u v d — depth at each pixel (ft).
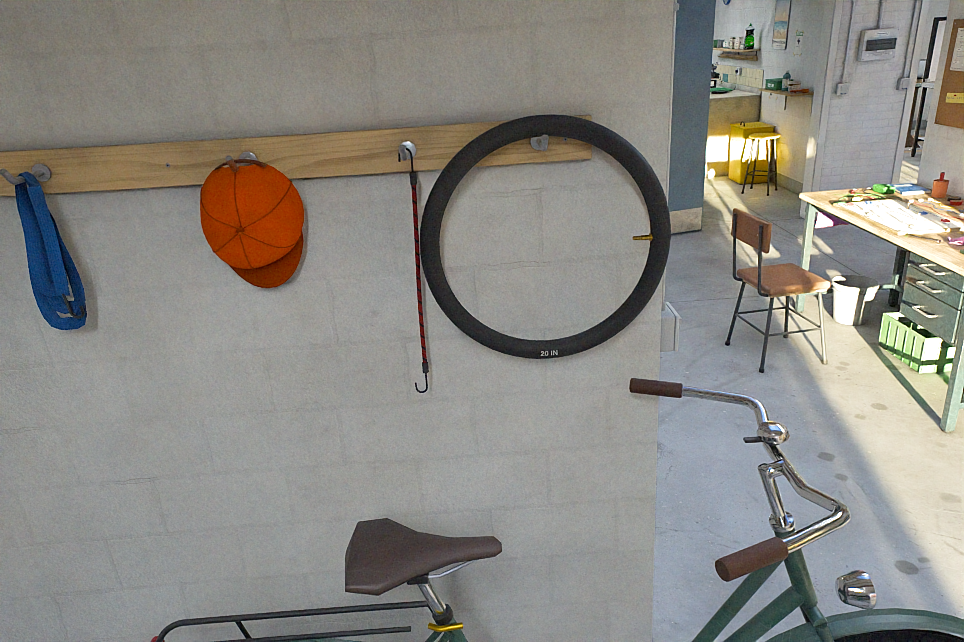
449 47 4.278
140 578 5.673
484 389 5.138
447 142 4.412
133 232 4.647
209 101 4.359
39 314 4.838
